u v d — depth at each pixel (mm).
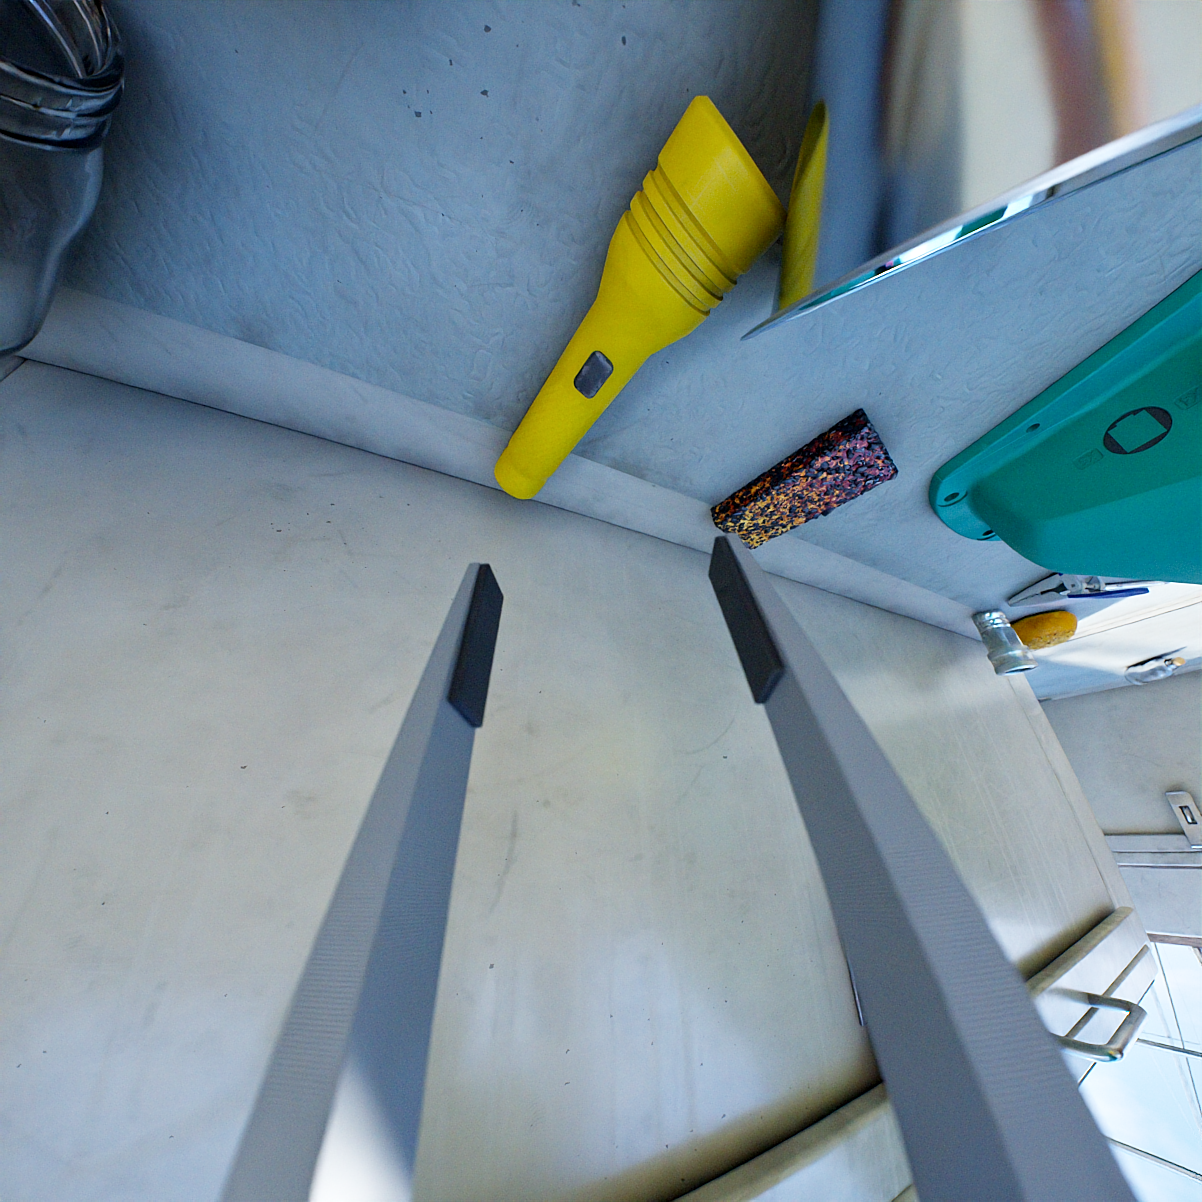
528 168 114
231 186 113
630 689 221
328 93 97
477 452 219
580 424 168
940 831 284
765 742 247
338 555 183
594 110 102
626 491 248
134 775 119
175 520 159
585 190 119
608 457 222
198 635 144
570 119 104
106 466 155
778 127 104
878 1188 136
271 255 131
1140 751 757
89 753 116
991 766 366
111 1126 83
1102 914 342
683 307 117
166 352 161
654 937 165
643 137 108
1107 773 799
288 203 119
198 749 130
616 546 271
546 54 93
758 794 226
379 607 181
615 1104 132
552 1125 122
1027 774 396
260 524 174
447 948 134
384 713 161
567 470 232
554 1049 133
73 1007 90
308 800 137
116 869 107
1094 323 147
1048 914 300
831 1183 131
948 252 130
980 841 302
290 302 146
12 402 148
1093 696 847
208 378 173
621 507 262
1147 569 171
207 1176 86
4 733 108
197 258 130
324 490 195
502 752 175
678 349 166
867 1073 174
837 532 285
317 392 183
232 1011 105
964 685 420
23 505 136
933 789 304
